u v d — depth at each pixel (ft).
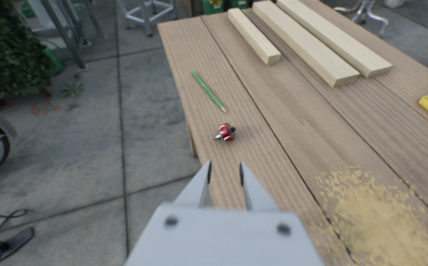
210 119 1.492
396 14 7.816
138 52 6.718
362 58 1.764
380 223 1.034
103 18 8.303
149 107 5.135
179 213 0.345
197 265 0.245
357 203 1.099
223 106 1.569
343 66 1.703
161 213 0.343
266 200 0.475
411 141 1.329
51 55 5.806
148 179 3.946
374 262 0.935
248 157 1.290
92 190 3.841
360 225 1.031
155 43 7.006
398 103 1.538
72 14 6.279
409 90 1.620
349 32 2.190
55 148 4.450
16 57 4.304
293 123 1.448
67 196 3.783
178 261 0.250
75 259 3.164
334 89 1.651
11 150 4.450
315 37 2.134
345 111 1.504
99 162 4.206
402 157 1.260
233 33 2.245
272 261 0.254
